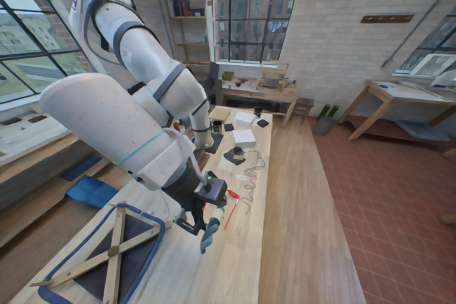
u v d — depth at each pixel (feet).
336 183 5.275
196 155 2.390
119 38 0.825
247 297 1.294
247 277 1.398
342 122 8.563
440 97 5.109
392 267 3.406
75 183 4.566
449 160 6.216
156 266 1.463
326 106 8.141
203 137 2.711
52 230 4.030
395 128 7.042
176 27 8.197
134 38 0.825
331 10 5.748
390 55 6.103
